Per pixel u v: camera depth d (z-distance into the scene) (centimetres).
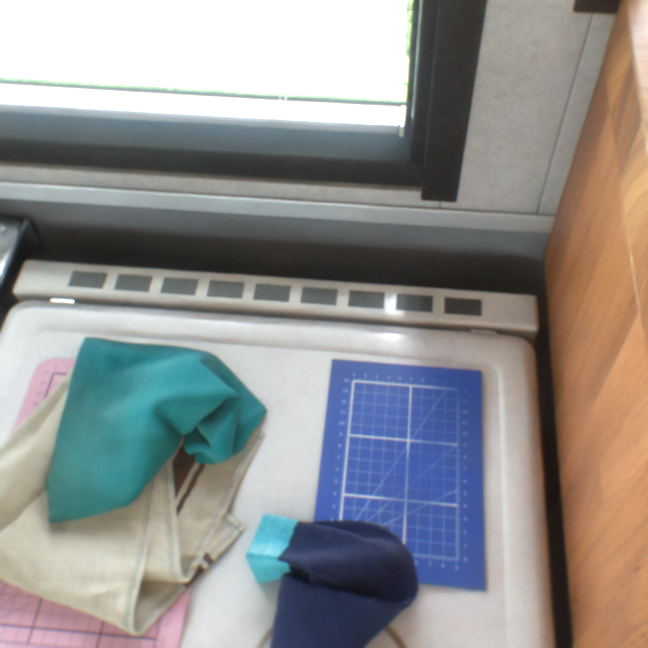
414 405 70.4
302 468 67.5
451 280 86.5
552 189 73.7
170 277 79.7
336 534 62.3
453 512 64.8
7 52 70.9
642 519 45.7
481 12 59.3
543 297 87.2
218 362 73.4
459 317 76.0
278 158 74.9
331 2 64.1
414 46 70.2
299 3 64.1
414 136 70.8
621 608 48.7
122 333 75.8
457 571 62.1
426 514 64.8
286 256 86.1
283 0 64.4
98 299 78.8
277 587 62.0
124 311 77.2
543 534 63.9
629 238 51.1
